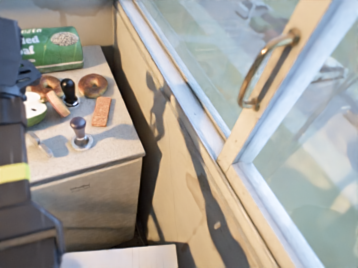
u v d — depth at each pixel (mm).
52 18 898
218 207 524
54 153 671
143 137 959
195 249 708
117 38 986
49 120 736
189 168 619
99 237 1101
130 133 759
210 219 573
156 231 1114
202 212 606
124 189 848
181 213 749
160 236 1065
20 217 274
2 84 306
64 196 722
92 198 802
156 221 1071
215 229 561
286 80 325
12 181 286
